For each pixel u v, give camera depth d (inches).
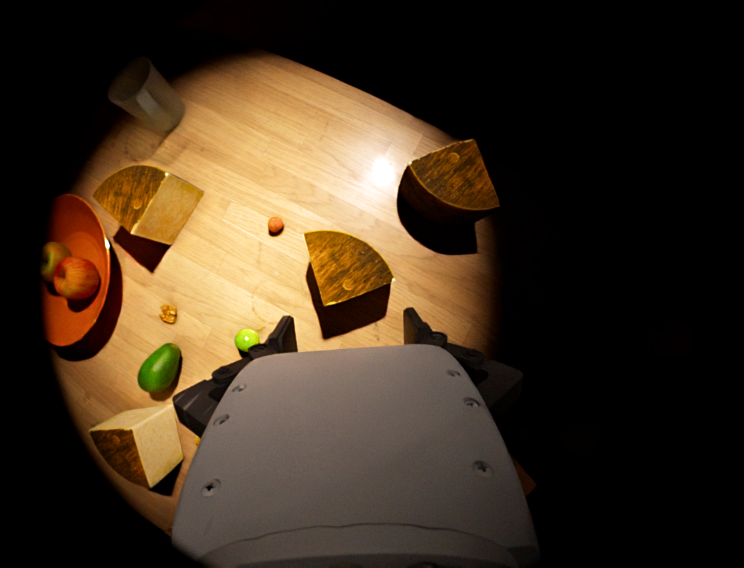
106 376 18.37
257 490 2.40
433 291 18.91
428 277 18.91
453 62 55.45
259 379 4.35
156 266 18.54
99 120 18.50
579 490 19.02
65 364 18.28
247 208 18.71
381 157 18.92
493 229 19.03
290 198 18.77
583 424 17.69
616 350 19.16
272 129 18.79
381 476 2.50
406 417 3.31
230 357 18.59
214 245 18.64
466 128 55.34
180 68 18.68
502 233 19.04
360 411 3.41
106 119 18.52
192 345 18.54
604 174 55.92
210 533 2.00
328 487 2.39
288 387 4.03
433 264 18.93
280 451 2.85
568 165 55.74
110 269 16.57
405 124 18.98
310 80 18.87
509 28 49.42
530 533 2.02
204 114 18.70
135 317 18.47
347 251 14.88
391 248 18.88
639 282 19.25
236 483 2.49
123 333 18.44
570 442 16.97
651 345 17.50
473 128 55.38
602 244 19.20
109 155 18.51
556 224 19.13
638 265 19.26
